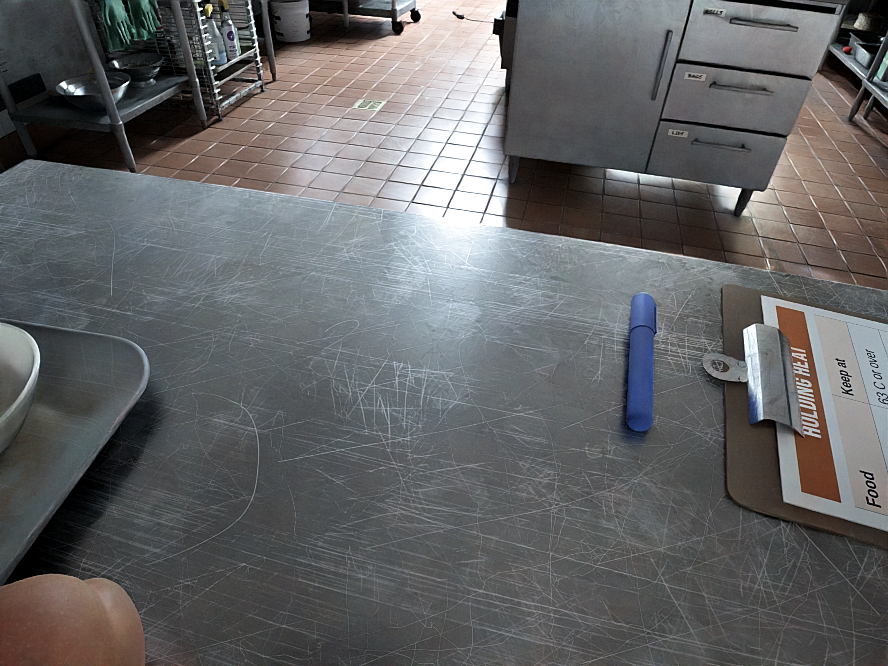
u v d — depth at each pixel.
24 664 0.177
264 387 0.374
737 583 0.281
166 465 0.325
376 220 0.539
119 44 2.183
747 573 0.285
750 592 0.277
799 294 0.469
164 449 0.334
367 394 0.372
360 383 0.379
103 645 0.197
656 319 0.427
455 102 3.291
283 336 0.412
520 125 2.282
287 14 4.060
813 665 0.251
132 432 0.342
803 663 0.251
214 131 2.900
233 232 0.517
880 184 2.672
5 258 0.478
